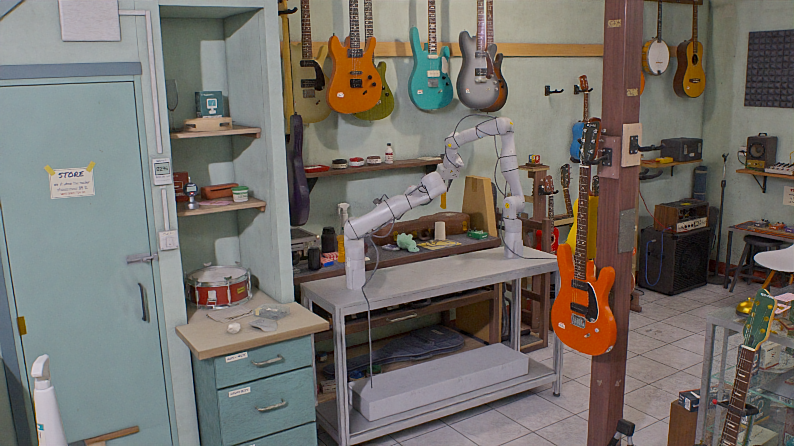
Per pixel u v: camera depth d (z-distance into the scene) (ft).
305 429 9.185
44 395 4.803
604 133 9.126
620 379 9.779
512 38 14.999
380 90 12.226
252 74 9.564
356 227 10.173
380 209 10.182
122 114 8.178
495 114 15.100
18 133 7.596
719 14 18.414
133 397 8.834
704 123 19.292
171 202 8.690
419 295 10.403
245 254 10.843
